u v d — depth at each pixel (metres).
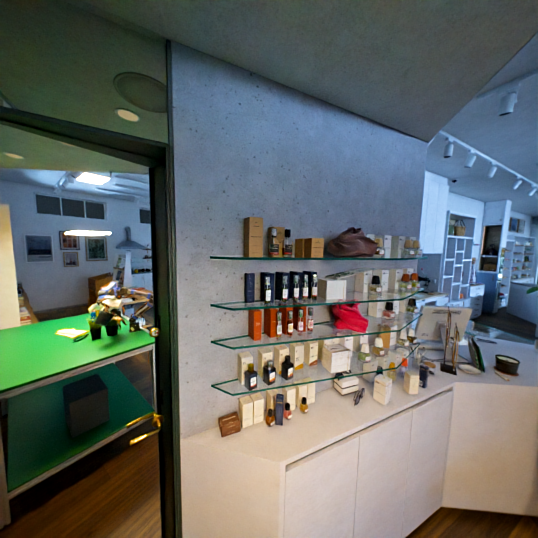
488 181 4.355
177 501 0.937
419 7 0.641
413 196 1.425
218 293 0.917
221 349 0.947
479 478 1.386
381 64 0.840
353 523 1.041
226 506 0.886
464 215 4.757
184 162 0.811
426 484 1.308
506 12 0.650
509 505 1.388
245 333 0.990
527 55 1.556
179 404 0.893
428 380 1.348
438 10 0.648
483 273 6.270
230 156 0.883
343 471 0.974
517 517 1.426
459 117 2.290
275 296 1.027
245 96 0.886
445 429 1.343
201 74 0.808
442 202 4.148
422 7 0.641
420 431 1.220
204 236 0.869
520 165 3.526
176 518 0.942
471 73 0.875
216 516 0.902
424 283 4.626
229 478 0.871
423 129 1.285
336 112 1.091
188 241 0.844
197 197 0.843
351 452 0.984
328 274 1.171
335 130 1.100
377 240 1.152
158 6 0.650
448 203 5.209
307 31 0.717
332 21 0.685
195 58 0.794
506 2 0.624
